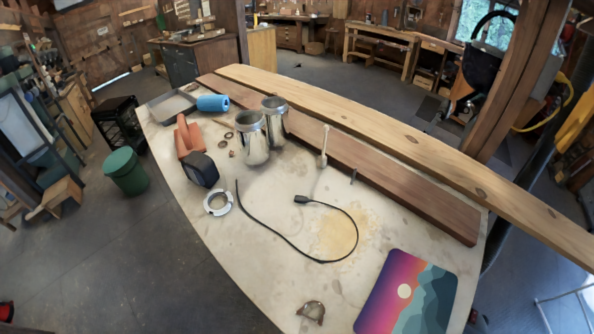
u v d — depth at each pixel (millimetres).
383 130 506
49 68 1692
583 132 921
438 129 1994
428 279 229
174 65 2263
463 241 261
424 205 322
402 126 521
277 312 218
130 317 651
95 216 1132
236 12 1679
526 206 269
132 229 1106
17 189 705
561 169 1178
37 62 934
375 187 380
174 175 418
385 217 332
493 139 385
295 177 415
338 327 197
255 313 792
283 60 3854
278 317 212
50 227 940
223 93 697
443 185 375
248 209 356
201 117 609
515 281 644
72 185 1166
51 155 1056
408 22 2601
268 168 436
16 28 884
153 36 4578
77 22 2686
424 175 403
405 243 287
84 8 2644
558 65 180
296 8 4224
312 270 268
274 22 4824
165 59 2516
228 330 708
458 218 288
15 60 685
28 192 819
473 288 197
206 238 307
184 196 374
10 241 676
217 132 542
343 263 273
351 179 386
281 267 273
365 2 3091
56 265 724
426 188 352
